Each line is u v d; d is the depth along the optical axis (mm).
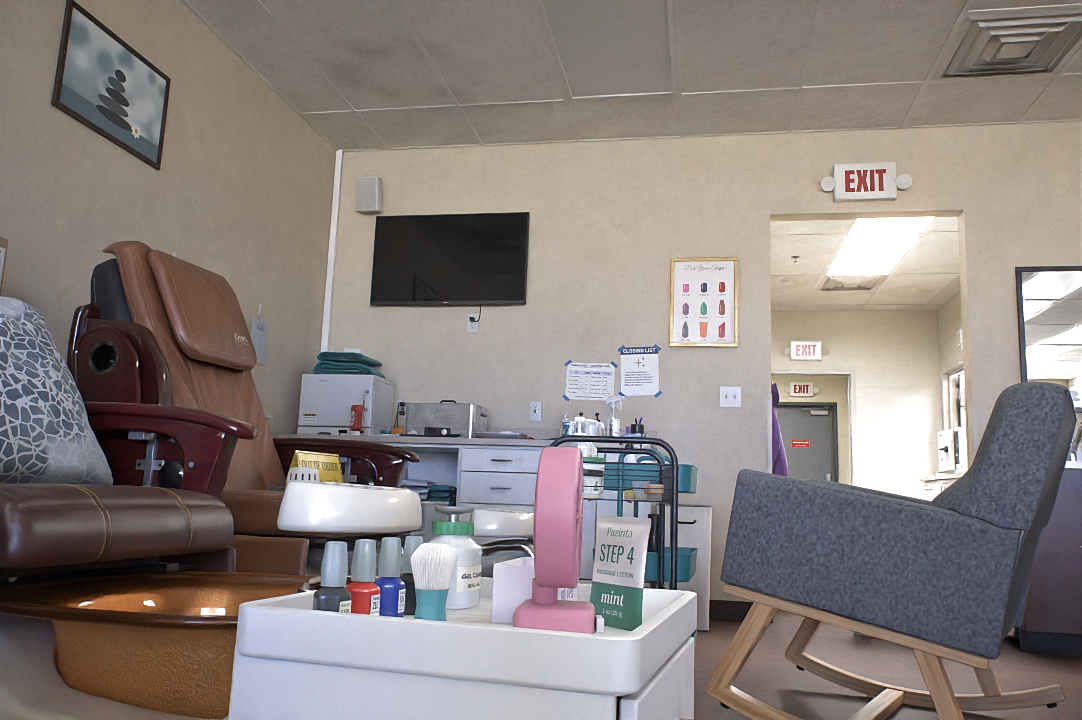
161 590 1530
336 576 699
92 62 3159
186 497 1573
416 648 620
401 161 5219
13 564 1179
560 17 3734
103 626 1191
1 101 2761
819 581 2189
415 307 5044
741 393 4618
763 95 4381
